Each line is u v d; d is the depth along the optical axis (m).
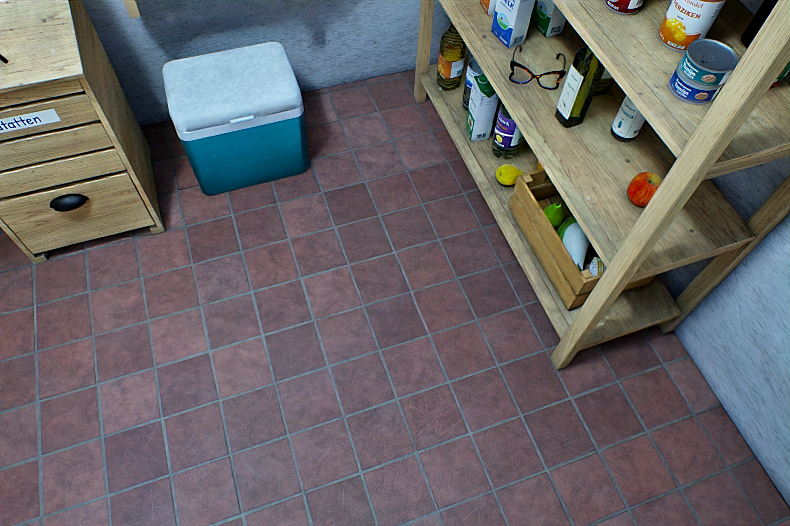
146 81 2.025
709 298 1.608
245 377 1.671
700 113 1.041
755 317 1.469
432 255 1.913
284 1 1.956
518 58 1.652
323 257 1.894
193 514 1.475
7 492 1.489
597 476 1.558
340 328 1.763
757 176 1.349
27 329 1.726
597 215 1.366
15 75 1.333
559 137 1.495
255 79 1.803
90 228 1.797
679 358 1.750
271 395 1.645
